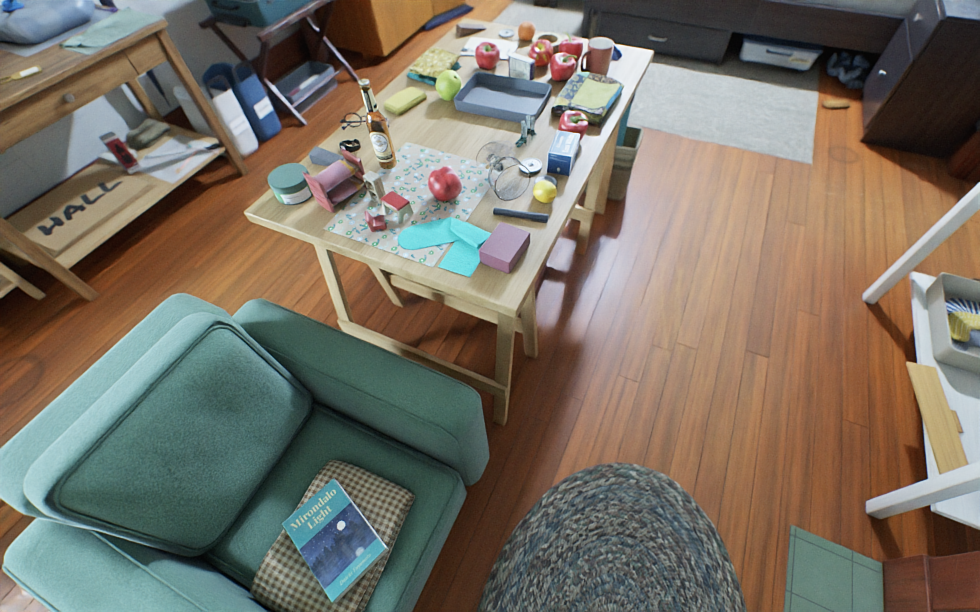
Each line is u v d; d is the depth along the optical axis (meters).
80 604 0.746
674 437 1.488
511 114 1.282
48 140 2.024
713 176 2.269
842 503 1.356
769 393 1.571
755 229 2.042
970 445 1.273
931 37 1.979
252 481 0.946
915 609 1.102
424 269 0.976
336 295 1.432
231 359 0.852
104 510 0.715
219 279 1.950
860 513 1.339
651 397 1.574
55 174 2.086
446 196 1.070
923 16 2.108
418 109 1.354
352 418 1.161
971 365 1.381
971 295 1.546
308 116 2.695
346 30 2.962
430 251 1.005
